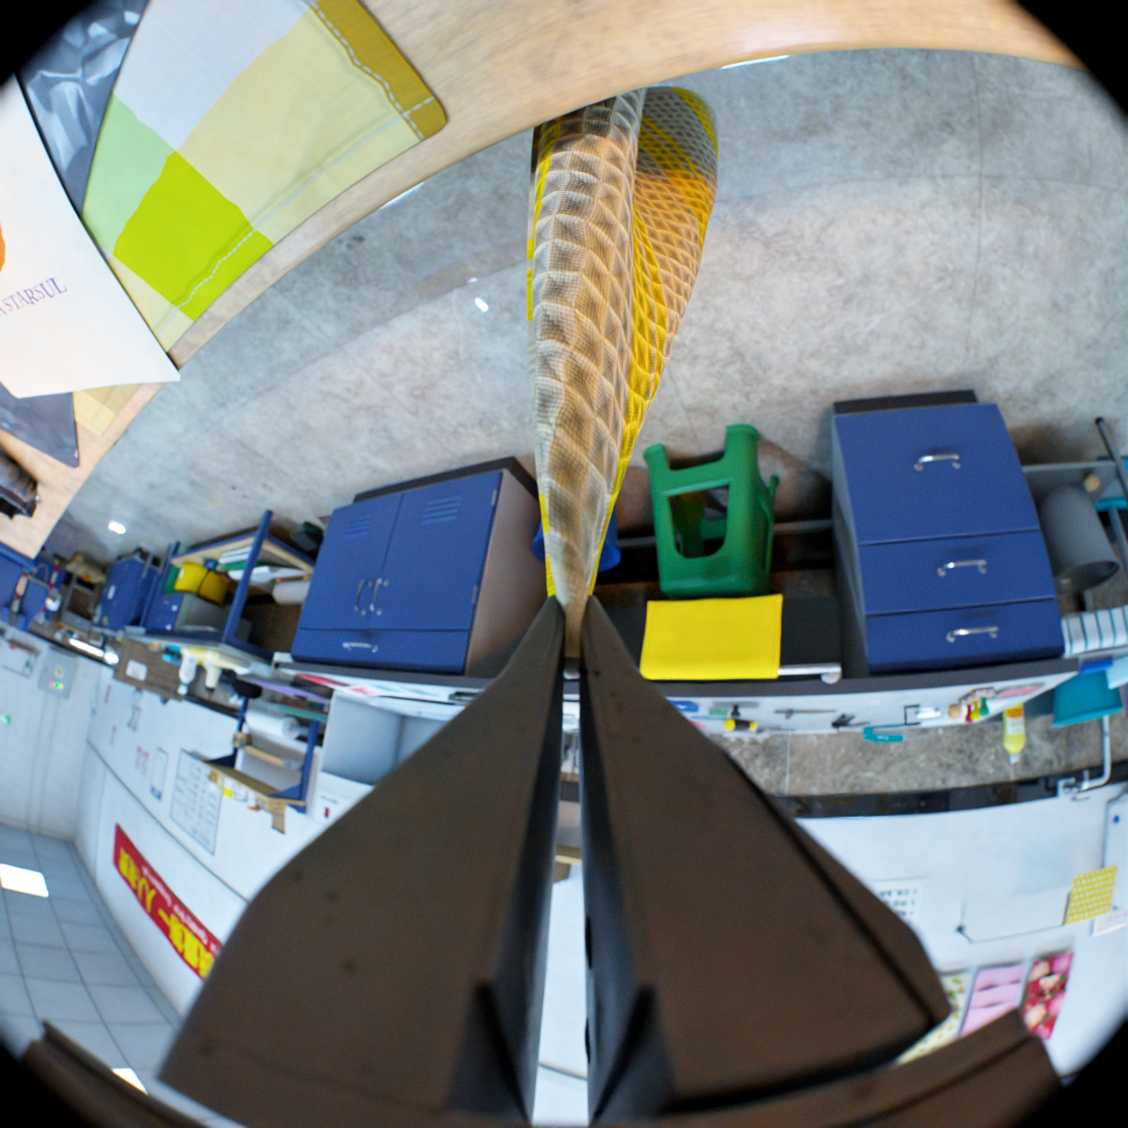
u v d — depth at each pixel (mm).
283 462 1852
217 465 1916
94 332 121
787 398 1220
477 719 53
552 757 64
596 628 76
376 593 1542
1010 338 802
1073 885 694
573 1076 1216
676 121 210
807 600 1565
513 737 50
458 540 1514
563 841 1705
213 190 83
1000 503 814
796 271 862
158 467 1973
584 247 93
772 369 1138
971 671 720
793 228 770
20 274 86
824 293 892
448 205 836
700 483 1383
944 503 886
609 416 98
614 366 100
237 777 2367
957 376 974
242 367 1323
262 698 2871
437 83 65
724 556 1282
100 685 5079
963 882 1005
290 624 3015
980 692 721
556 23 53
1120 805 756
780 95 524
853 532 995
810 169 641
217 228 94
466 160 738
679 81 546
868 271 805
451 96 68
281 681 1800
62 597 4807
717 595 1355
